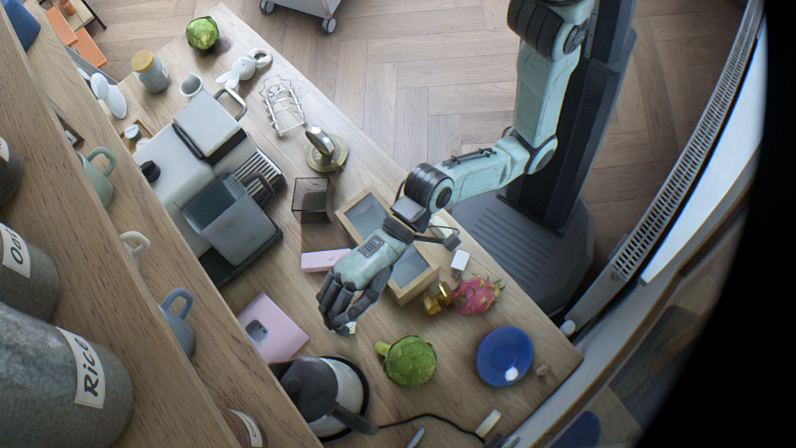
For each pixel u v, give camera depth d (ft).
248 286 3.889
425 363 2.733
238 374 2.179
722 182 2.204
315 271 3.716
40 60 4.136
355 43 8.324
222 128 3.641
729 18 4.878
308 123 4.480
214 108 3.770
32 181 1.901
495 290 2.926
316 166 4.172
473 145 6.463
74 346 1.170
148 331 1.380
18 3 4.172
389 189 3.810
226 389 2.158
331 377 2.610
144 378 1.300
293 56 8.754
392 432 2.778
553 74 2.463
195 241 3.964
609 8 2.446
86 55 9.969
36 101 2.144
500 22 7.231
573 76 3.067
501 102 6.573
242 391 2.122
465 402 2.660
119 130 5.408
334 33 8.629
